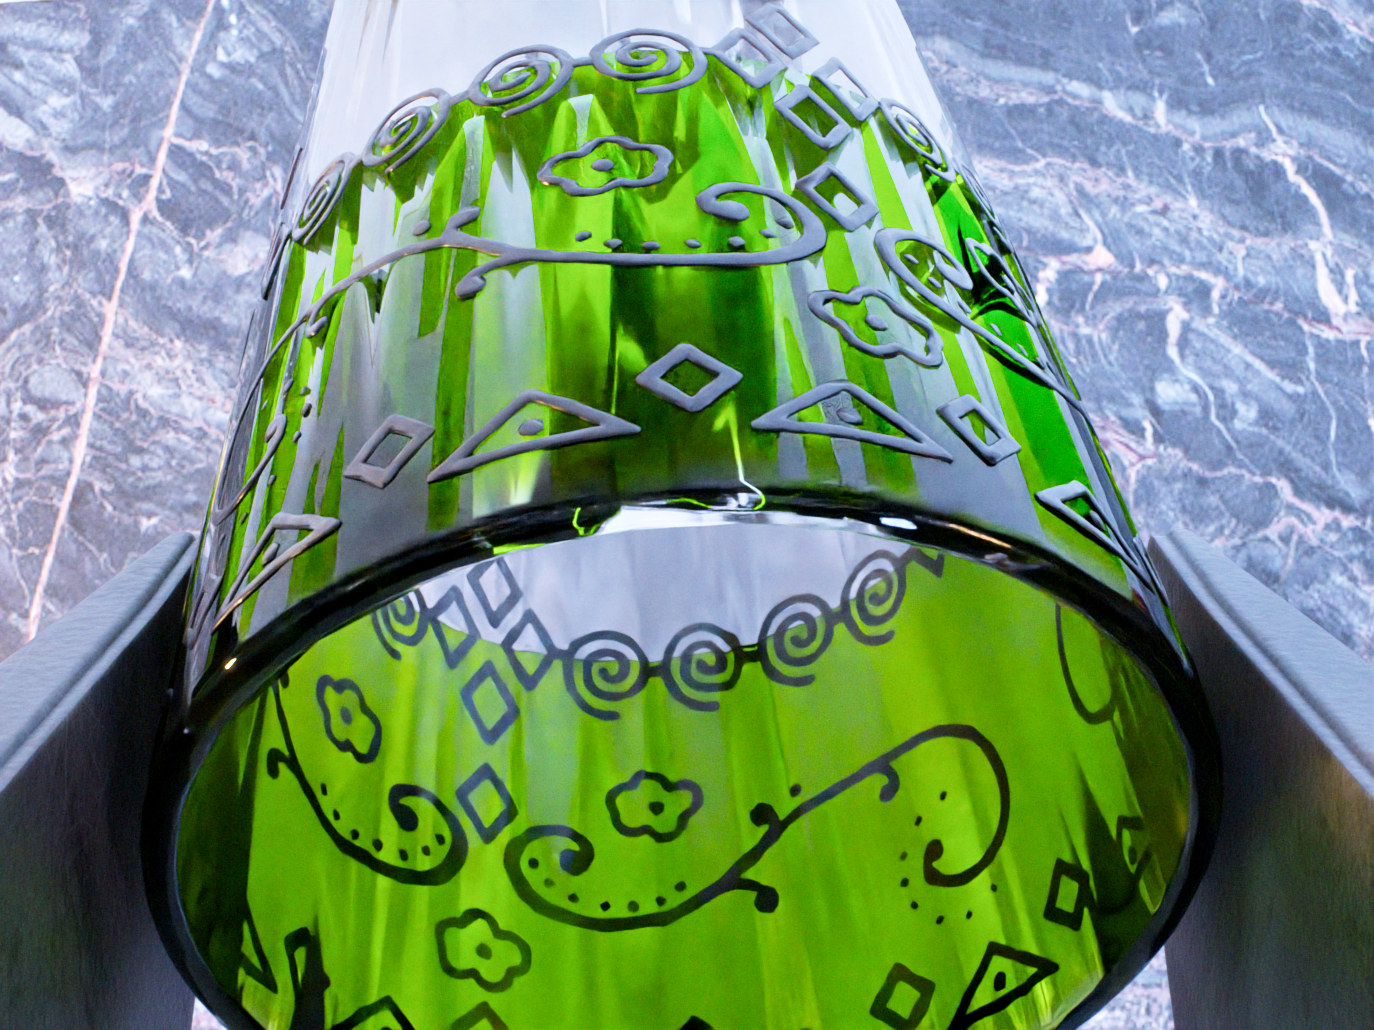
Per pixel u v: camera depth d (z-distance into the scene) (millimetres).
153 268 675
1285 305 658
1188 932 119
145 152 683
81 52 690
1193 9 678
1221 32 676
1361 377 653
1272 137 669
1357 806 92
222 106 684
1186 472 650
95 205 680
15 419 668
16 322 674
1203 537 646
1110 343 658
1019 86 675
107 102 687
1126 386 656
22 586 658
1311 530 645
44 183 682
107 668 106
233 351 669
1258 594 116
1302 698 102
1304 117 670
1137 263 663
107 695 106
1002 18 679
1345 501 646
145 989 112
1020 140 672
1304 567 643
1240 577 119
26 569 659
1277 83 672
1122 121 672
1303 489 648
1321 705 100
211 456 663
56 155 684
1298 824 100
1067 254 664
